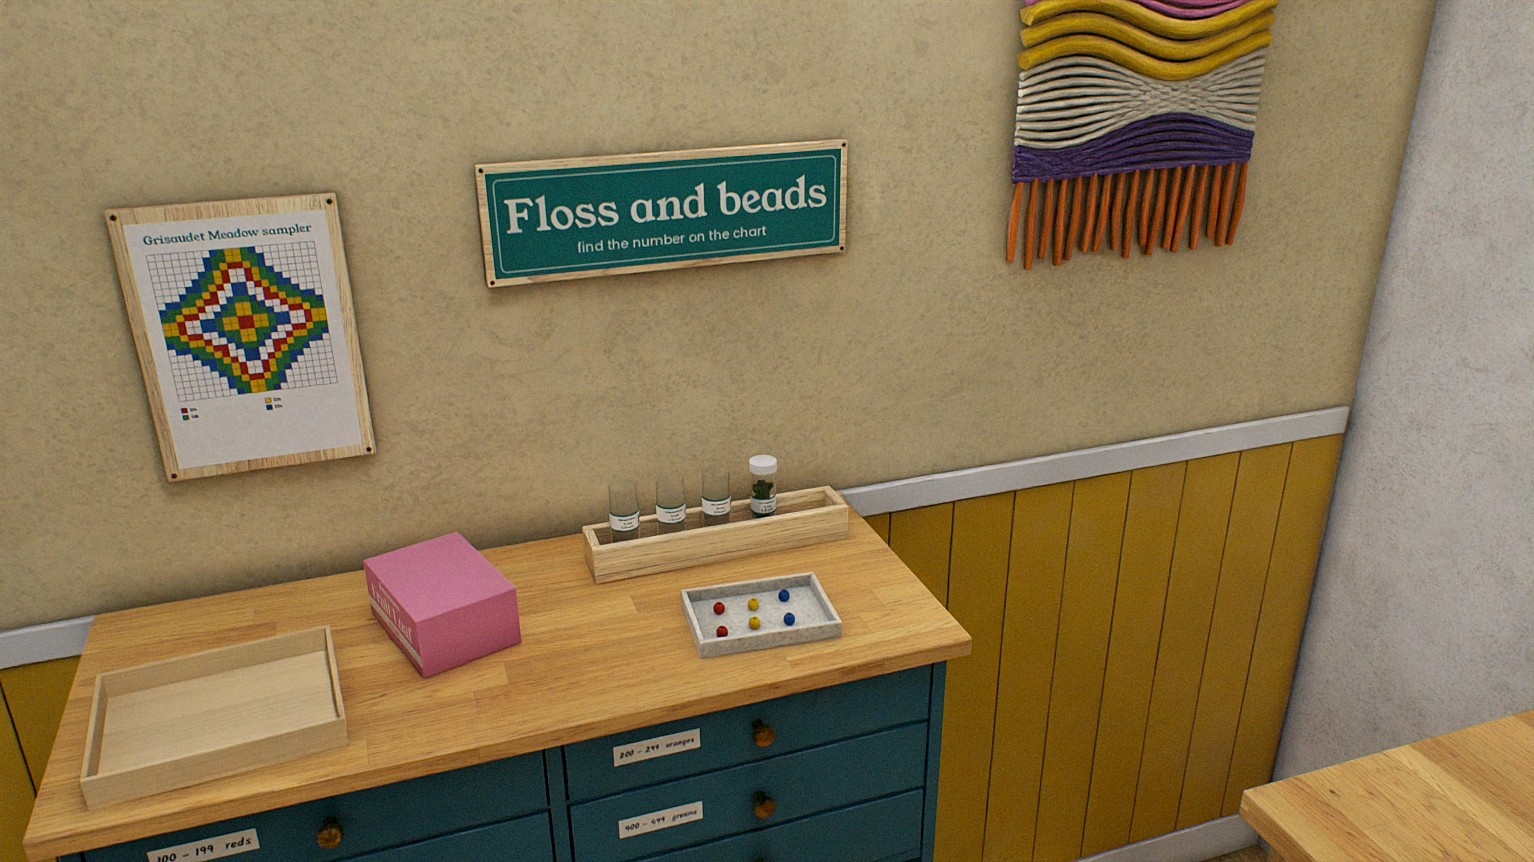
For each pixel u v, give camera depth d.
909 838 1.519
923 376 1.736
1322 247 1.897
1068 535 1.943
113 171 1.281
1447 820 1.408
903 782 1.477
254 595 1.477
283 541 1.506
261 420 1.417
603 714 1.253
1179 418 1.935
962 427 1.795
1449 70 1.784
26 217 1.270
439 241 1.426
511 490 1.585
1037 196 1.683
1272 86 1.745
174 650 1.367
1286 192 1.830
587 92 1.417
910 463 1.788
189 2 1.244
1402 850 1.364
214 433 1.404
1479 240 1.776
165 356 1.353
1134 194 1.707
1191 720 2.226
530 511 1.606
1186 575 2.070
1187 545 2.042
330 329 1.403
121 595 1.463
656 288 1.543
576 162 1.427
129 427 1.389
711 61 1.453
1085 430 1.878
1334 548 2.143
